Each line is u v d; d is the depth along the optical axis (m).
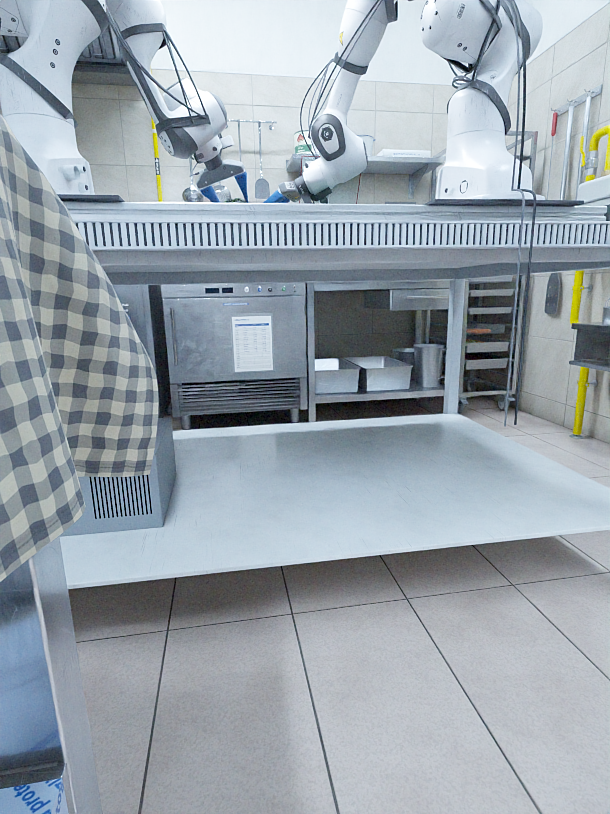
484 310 2.989
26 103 0.773
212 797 0.768
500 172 0.853
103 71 2.708
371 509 1.251
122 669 1.037
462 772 0.799
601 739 0.853
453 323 2.127
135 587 1.330
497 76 0.888
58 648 0.335
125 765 0.823
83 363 0.357
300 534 1.128
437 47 0.882
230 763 0.823
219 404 2.650
